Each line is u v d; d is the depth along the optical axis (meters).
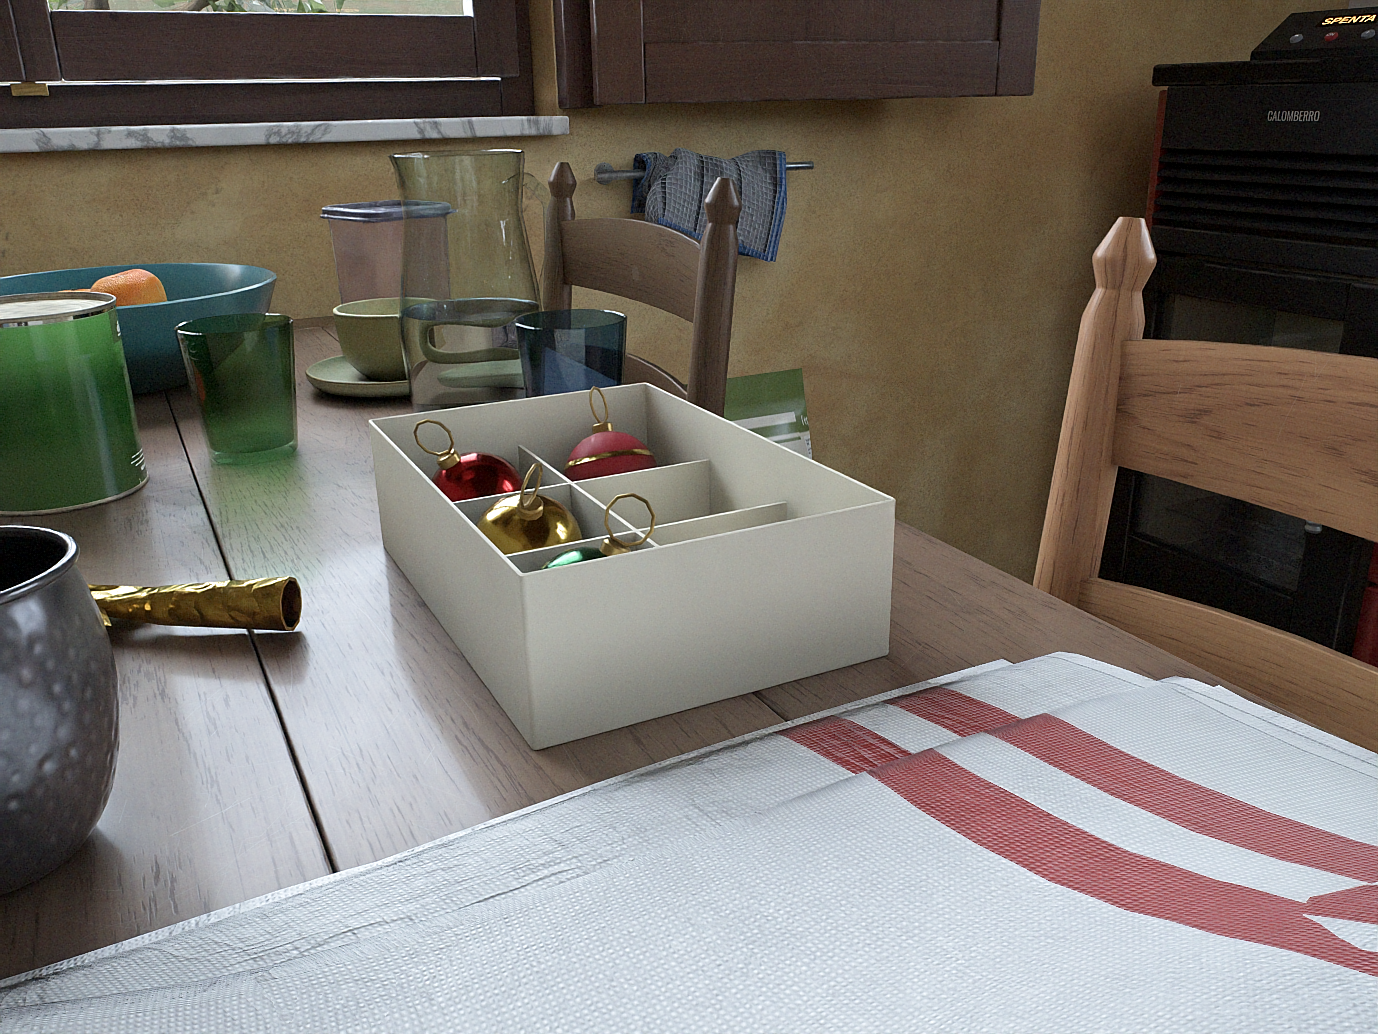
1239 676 0.538
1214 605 1.696
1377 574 1.498
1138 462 0.577
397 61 1.363
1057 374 1.958
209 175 1.280
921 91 1.497
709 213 0.905
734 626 0.456
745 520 0.543
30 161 1.200
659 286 1.044
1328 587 1.526
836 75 1.453
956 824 0.352
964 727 0.422
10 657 0.327
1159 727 0.414
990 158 1.760
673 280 1.011
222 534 0.657
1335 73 1.431
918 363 1.814
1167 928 0.268
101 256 1.256
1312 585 1.547
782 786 0.388
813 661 0.481
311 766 0.424
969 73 1.510
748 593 0.454
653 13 1.363
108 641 0.373
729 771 0.399
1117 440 0.584
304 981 0.304
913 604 0.549
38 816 0.342
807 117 1.597
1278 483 0.517
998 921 0.294
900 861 0.335
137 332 0.904
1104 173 1.873
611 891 0.338
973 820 0.353
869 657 0.494
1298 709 0.514
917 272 1.761
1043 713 0.431
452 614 0.511
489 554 0.438
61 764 0.343
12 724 0.328
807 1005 0.277
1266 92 1.519
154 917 0.347
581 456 0.621
